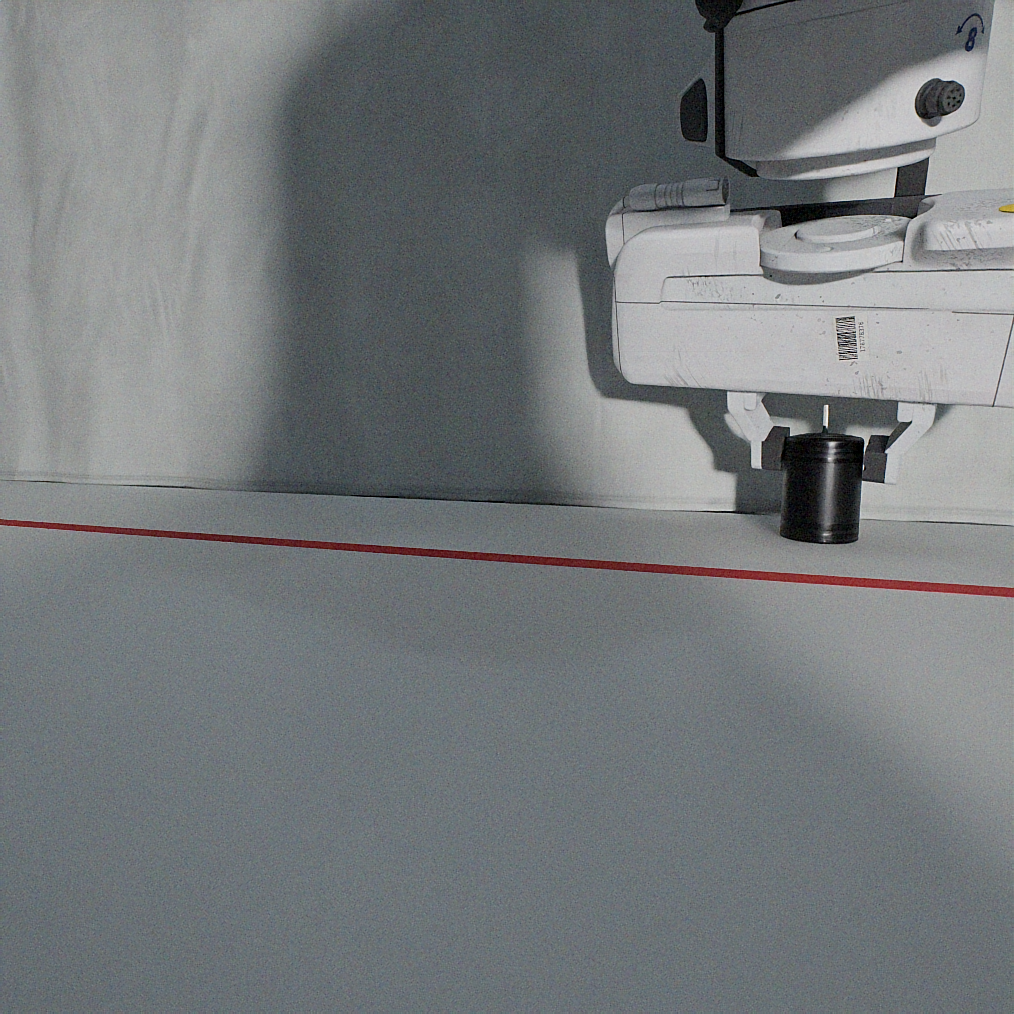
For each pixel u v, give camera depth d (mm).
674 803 107
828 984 73
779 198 387
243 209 488
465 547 307
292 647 177
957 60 209
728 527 360
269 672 160
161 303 529
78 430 562
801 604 217
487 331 449
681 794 110
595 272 417
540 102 419
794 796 109
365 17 445
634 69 393
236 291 497
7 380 581
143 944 78
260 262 491
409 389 474
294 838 98
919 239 242
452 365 456
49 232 545
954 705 142
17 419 584
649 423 418
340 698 146
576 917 83
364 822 102
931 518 380
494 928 81
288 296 492
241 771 116
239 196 487
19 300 569
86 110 520
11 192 556
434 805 107
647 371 334
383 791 110
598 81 401
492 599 223
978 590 233
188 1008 69
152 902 85
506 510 419
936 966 75
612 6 392
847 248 253
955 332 254
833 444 307
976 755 121
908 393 275
